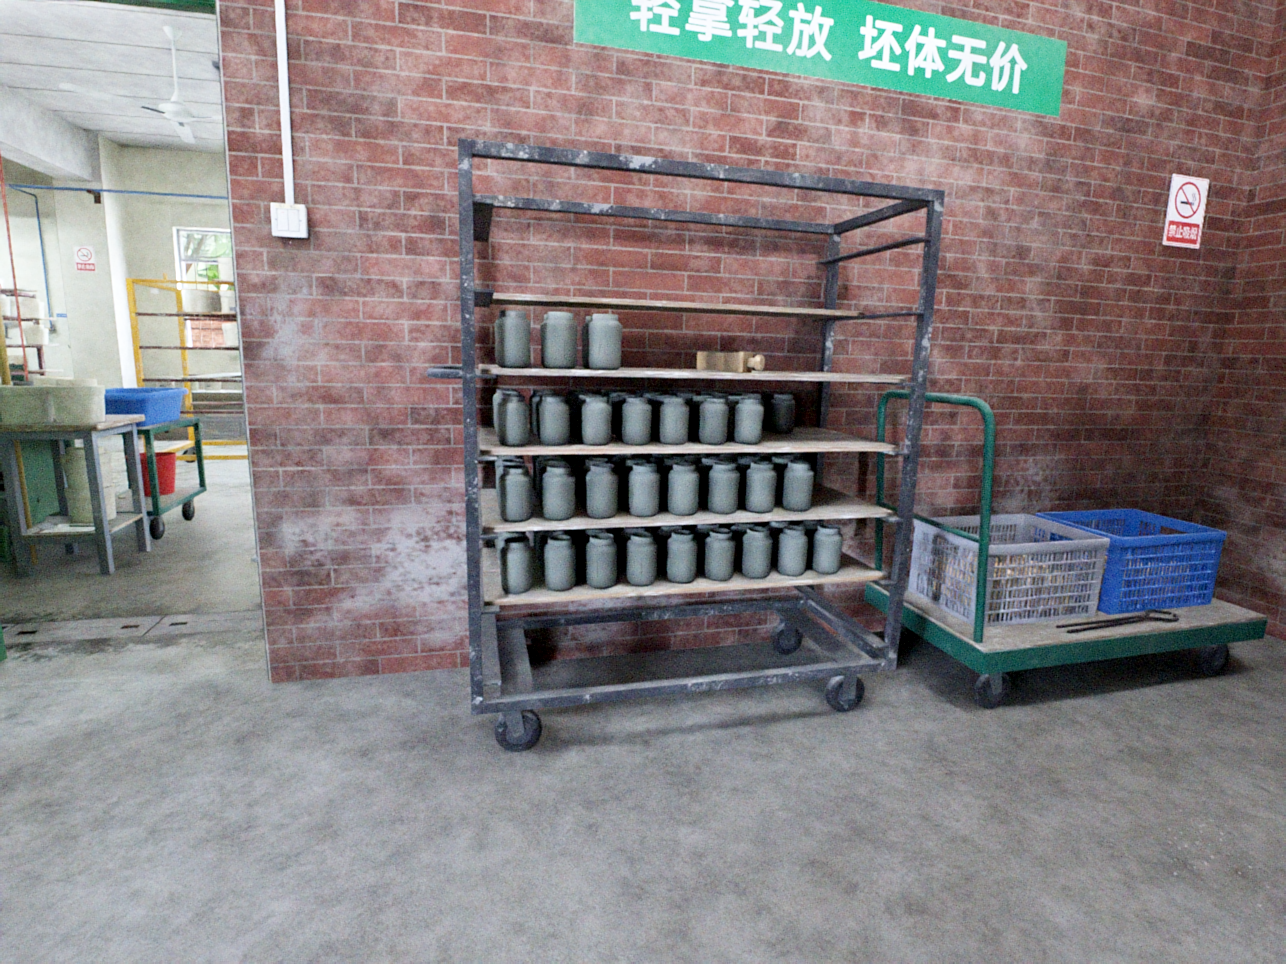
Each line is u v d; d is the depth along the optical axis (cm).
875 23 215.2
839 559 190.4
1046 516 243.0
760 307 191.7
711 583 180.8
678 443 172.0
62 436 284.2
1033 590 209.0
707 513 180.0
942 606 221.5
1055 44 233.0
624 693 173.7
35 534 289.3
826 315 202.2
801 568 187.2
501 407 159.7
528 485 164.0
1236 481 276.2
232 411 511.9
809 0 208.5
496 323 156.5
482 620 202.2
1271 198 260.0
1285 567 259.0
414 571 211.6
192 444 580.3
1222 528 282.1
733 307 189.7
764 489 179.4
